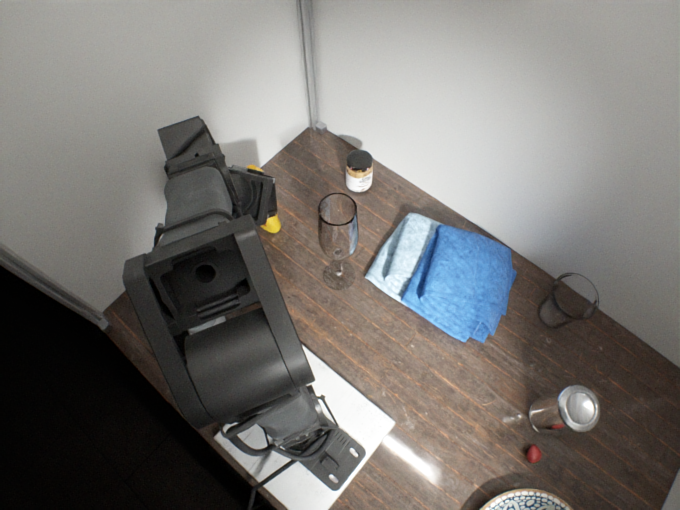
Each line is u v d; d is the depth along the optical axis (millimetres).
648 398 642
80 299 635
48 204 498
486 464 604
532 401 645
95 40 423
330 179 834
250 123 736
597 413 526
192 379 248
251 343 258
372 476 598
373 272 722
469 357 678
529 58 473
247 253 250
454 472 600
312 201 810
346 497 585
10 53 357
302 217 794
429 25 533
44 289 546
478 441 619
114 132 520
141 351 679
